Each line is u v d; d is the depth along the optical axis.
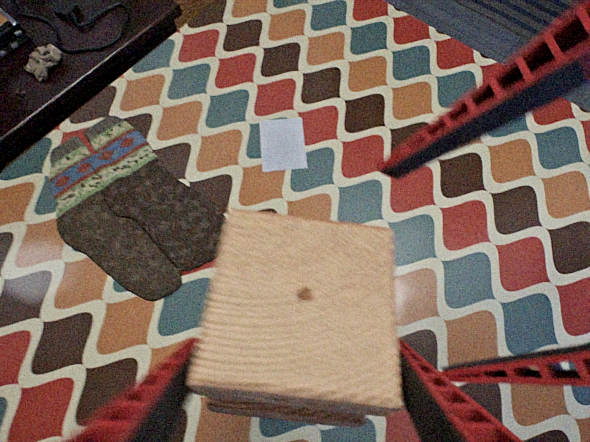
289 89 0.729
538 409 0.521
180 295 0.587
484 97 0.150
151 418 0.107
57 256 0.614
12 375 0.549
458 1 2.060
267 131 0.694
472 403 0.109
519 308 0.571
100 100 0.727
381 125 0.695
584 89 1.367
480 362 0.136
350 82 0.732
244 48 0.768
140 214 0.615
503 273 0.591
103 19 0.883
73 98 0.857
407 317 0.569
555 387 0.531
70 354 0.558
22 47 0.856
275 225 0.171
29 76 0.825
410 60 0.750
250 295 0.152
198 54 0.765
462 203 0.636
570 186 0.644
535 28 1.984
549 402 0.524
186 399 0.141
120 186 0.634
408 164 0.172
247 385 0.134
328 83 0.732
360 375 0.139
